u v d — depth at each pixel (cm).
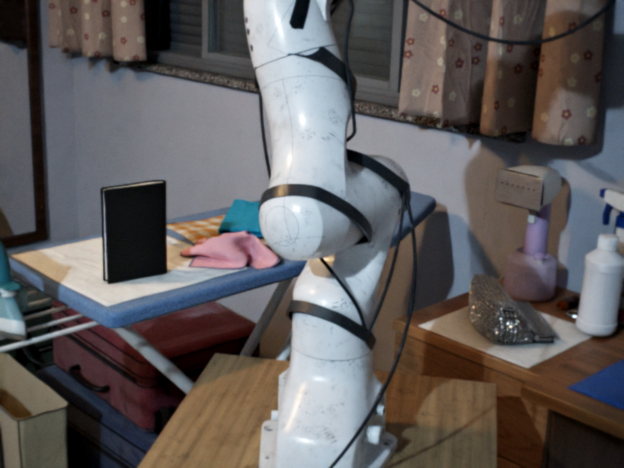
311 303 123.4
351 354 125.0
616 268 170.4
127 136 309.7
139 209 153.8
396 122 226.7
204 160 282.6
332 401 123.4
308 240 113.8
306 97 118.2
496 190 188.2
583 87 179.8
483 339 172.5
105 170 322.8
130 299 147.7
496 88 186.2
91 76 319.1
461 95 197.5
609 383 146.9
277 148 120.2
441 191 220.5
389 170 124.3
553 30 178.2
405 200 128.0
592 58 178.7
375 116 231.2
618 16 182.4
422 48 205.2
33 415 237.8
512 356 165.7
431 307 187.1
